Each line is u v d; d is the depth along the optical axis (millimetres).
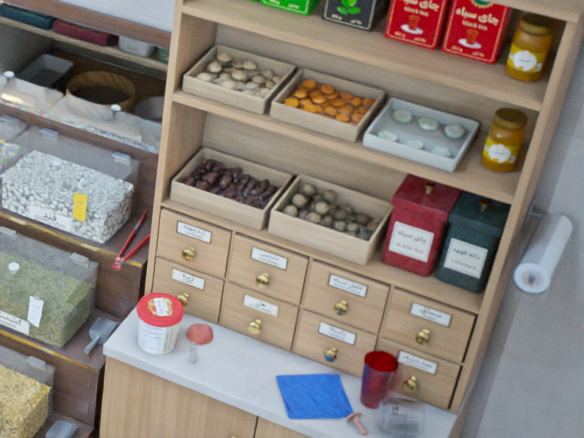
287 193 3095
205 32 3045
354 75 2983
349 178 3127
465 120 2870
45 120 3520
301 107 2920
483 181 2725
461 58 2690
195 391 3132
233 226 3092
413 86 2922
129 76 3300
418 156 2767
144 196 3477
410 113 2907
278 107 2883
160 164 3106
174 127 3072
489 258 2849
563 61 2486
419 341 2936
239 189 3185
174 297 3168
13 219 3489
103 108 3394
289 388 3080
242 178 3216
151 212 3492
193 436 3213
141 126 3360
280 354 3186
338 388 3089
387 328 3002
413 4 2686
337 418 3010
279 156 3197
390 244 2951
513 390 3207
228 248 3124
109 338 3217
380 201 3084
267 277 3100
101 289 3454
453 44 2690
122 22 3233
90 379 3341
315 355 3151
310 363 3162
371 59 2688
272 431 3069
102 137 3449
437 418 3020
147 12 3200
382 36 2759
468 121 2868
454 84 2623
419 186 2917
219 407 3118
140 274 3356
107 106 3384
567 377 3111
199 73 3047
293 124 2886
